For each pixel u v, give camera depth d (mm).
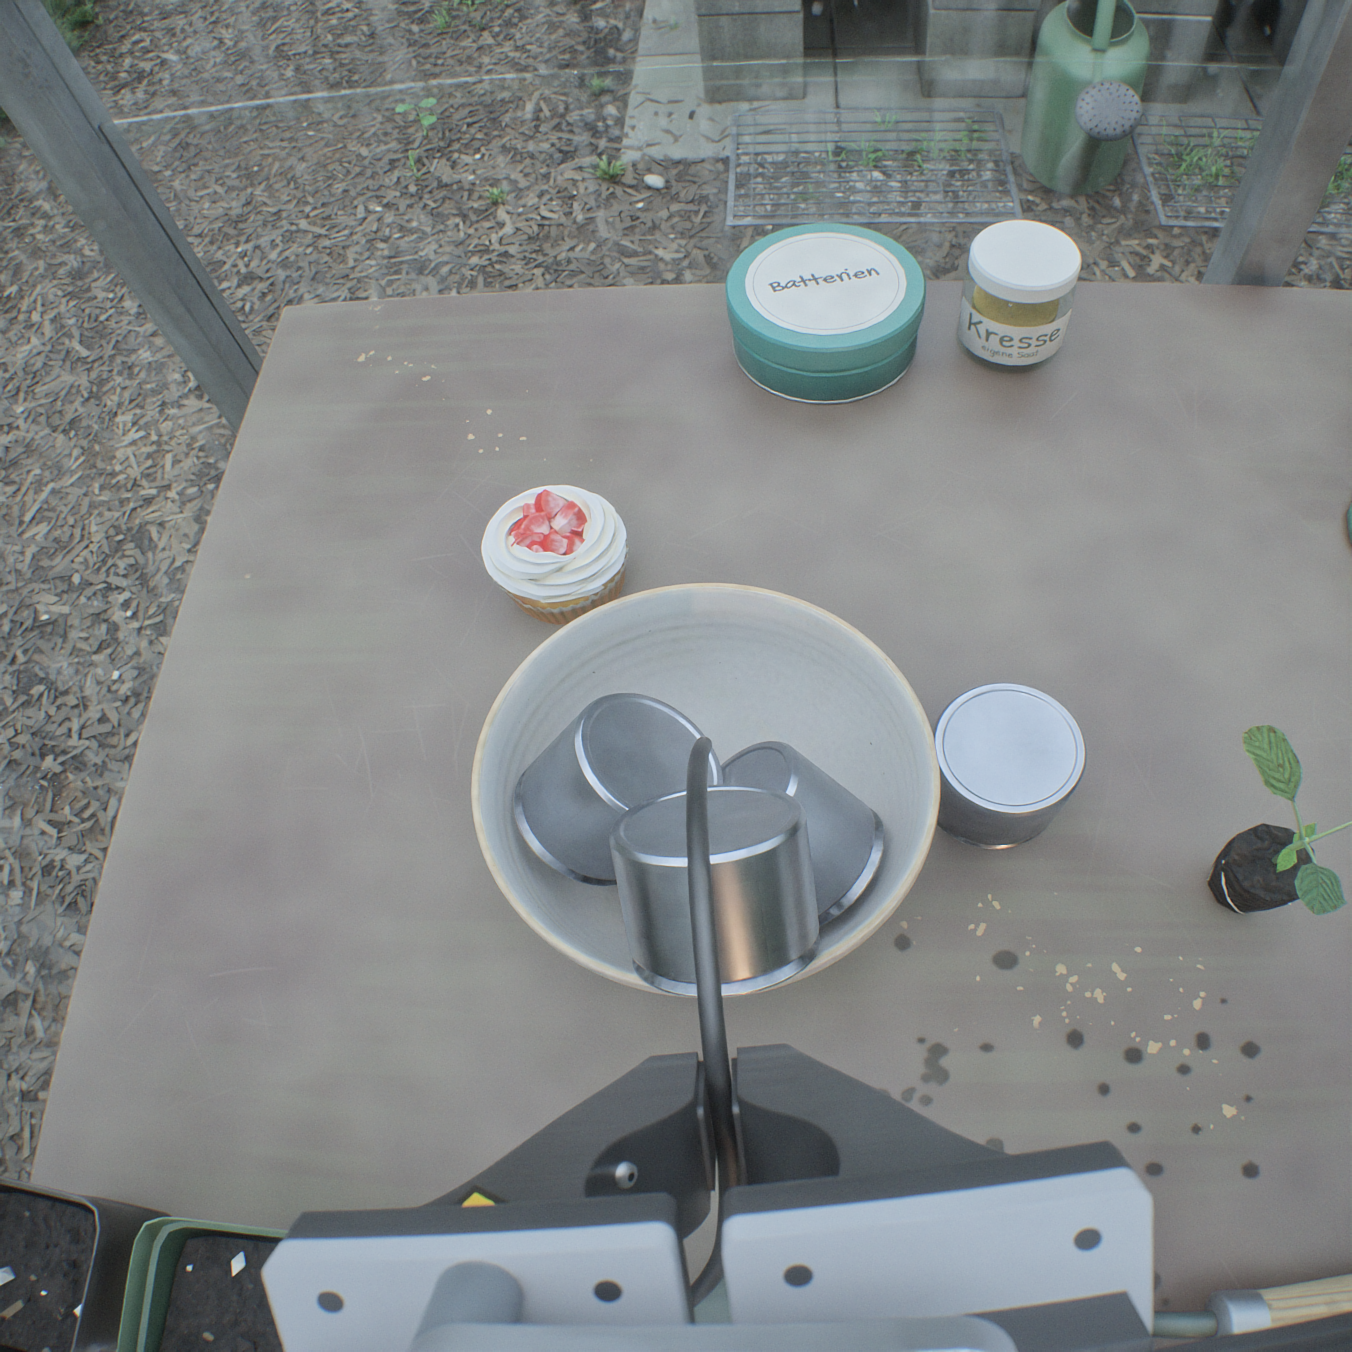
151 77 2270
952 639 489
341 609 528
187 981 444
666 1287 100
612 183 1882
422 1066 420
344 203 1935
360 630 521
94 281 1911
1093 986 410
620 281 1750
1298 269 1643
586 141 1948
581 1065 415
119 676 1469
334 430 587
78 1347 315
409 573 535
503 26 2196
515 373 593
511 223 1845
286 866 466
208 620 533
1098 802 446
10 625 1534
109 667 1477
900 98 1934
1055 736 411
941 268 1699
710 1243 379
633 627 415
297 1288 102
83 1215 347
